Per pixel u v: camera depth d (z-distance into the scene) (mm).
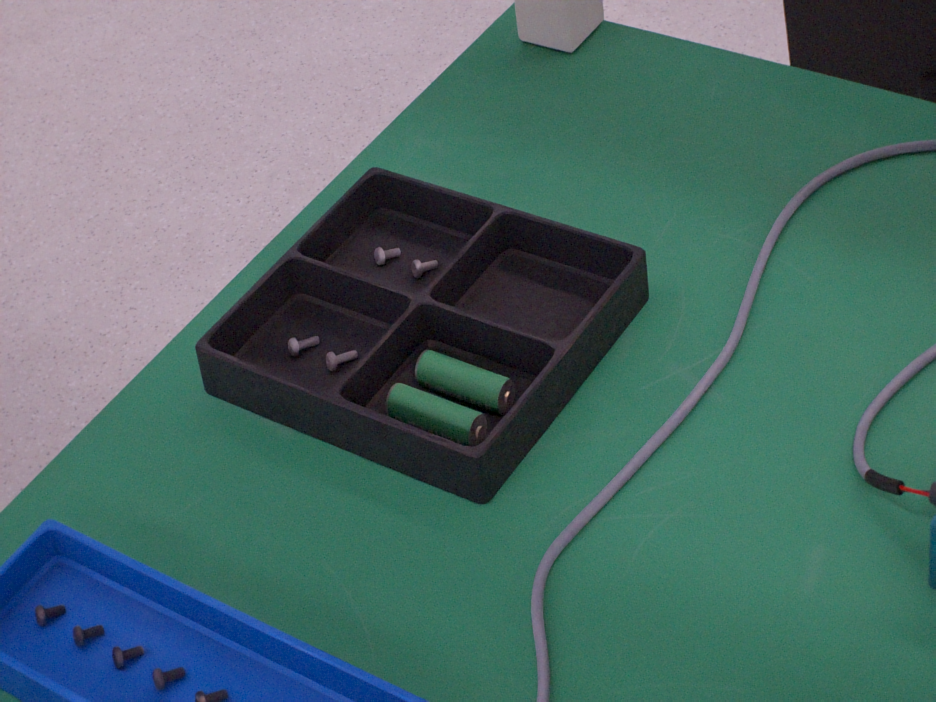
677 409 879
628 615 797
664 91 1083
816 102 1055
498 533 843
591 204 1013
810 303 928
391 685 758
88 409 2314
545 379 876
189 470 902
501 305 954
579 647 788
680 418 876
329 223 995
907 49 1175
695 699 758
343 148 2655
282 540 859
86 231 2597
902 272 936
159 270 2505
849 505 825
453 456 851
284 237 1030
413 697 752
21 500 903
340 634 812
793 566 803
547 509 850
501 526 846
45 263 2555
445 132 1083
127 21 3018
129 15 3031
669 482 852
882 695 745
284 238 1030
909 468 836
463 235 1000
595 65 1113
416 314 929
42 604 843
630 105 1078
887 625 771
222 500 884
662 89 1085
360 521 861
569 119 1075
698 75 1091
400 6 2924
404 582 829
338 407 883
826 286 936
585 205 1013
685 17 2786
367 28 2889
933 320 906
